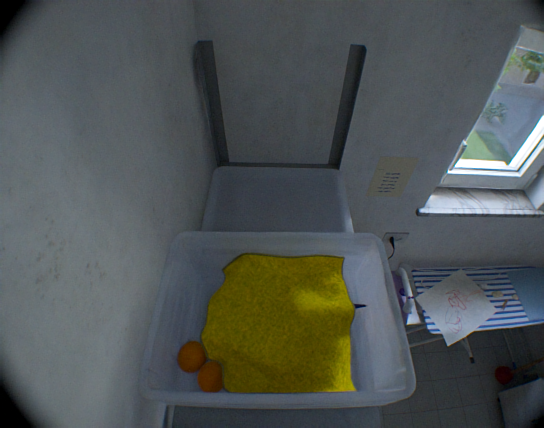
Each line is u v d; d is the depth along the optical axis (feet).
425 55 2.408
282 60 2.470
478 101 2.737
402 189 3.746
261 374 1.565
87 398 0.922
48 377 0.741
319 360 1.497
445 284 4.852
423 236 4.613
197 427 1.600
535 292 4.763
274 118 2.924
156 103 1.560
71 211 0.894
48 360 0.752
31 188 0.717
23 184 0.687
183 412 1.648
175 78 1.839
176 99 1.879
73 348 0.877
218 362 1.475
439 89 2.657
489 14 2.092
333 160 3.097
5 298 0.616
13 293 0.645
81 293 0.940
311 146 3.202
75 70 0.869
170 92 1.764
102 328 1.060
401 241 4.667
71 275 0.890
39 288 0.743
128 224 1.289
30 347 0.686
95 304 1.022
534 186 4.133
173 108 1.831
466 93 2.676
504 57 2.367
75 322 0.899
